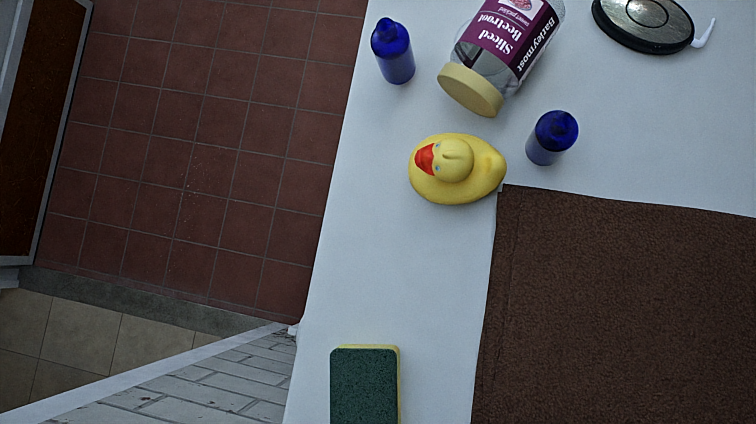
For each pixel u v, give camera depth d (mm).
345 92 1394
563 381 429
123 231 1462
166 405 652
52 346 1468
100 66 1518
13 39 1301
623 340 426
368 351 446
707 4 456
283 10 1442
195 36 1478
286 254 1382
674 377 417
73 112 1519
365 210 489
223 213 1420
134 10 1516
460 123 482
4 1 1272
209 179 1434
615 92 462
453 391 463
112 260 1460
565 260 436
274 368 922
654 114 456
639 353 423
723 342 414
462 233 473
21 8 1307
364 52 502
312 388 483
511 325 438
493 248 457
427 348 470
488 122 478
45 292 1481
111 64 1513
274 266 1385
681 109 452
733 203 440
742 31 450
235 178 1422
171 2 1499
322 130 1395
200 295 1411
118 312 1445
